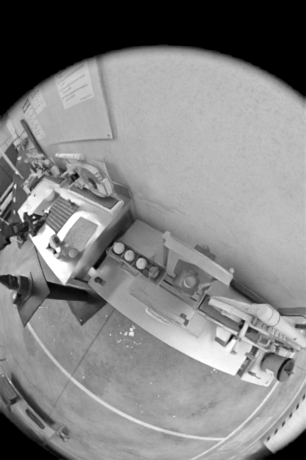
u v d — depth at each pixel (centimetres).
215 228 54.0
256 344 44.4
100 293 66.4
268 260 46.1
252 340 44.9
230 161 25.0
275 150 14.2
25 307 51.8
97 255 76.6
